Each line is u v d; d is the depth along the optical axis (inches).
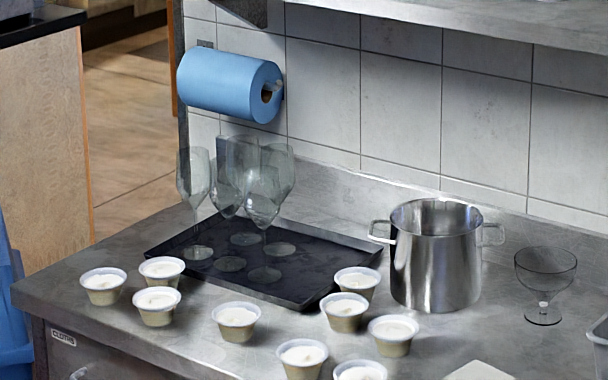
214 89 107.17
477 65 96.83
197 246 103.17
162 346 88.35
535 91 94.30
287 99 109.45
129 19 301.77
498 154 97.66
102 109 257.14
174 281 95.46
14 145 165.35
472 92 97.71
